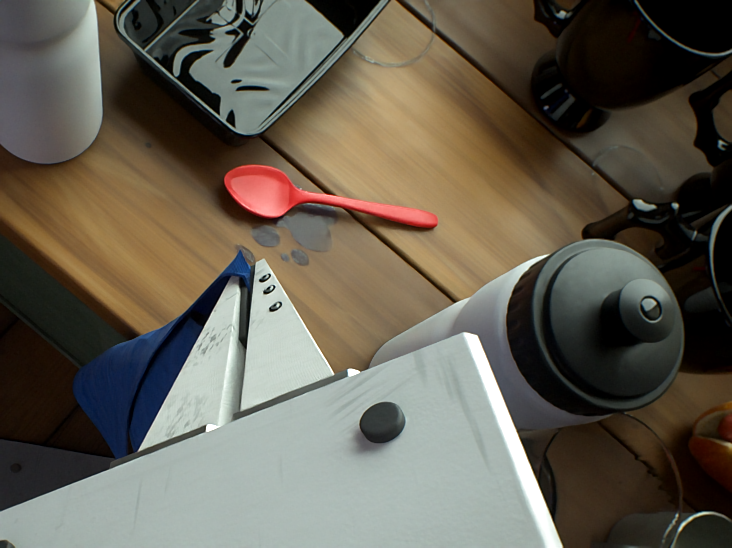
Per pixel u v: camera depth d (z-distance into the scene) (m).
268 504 0.087
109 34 0.424
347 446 0.087
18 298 0.974
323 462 0.087
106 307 0.394
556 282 0.243
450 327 0.313
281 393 0.128
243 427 0.101
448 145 0.453
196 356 0.160
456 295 0.434
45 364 1.248
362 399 0.091
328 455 0.088
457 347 0.088
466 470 0.075
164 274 0.402
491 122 0.463
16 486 1.188
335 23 0.452
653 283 0.232
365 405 0.090
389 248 0.432
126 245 0.402
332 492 0.083
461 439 0.078
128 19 0.393
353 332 0.417
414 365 0.090
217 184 0.419
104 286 0.395
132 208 0.406
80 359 1.075
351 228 0.429
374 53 0.456
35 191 0.398
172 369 0.251
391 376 0.091
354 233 0.429
